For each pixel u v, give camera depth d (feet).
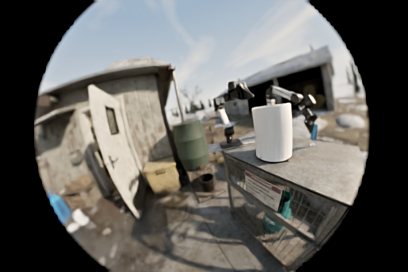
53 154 3.275
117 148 4.120
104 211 3.720
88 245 1.436
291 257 1.006
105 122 3.433
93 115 2.663
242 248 1.931
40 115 2.516
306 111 1.525
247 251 1.781
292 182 1.078
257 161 1.812
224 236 2.542
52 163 3.182
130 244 2.176
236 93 1.949
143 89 6.025
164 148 6.887
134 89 5.793
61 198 2.481
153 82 6.223
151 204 4.692
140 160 6.302
